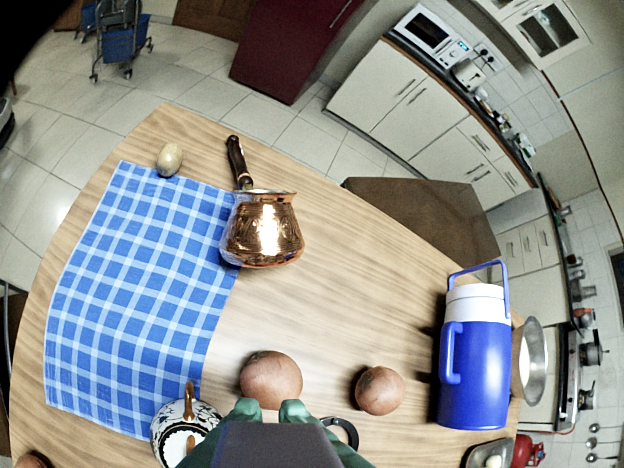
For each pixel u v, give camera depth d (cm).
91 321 18.5
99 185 20.7
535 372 63.6
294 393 25.5
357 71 124.1
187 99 104.7
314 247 39.1
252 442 5.3
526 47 85.1
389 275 46.4
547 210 186.8
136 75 80.8
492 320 40.1
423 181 132.5
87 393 16.0
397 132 165.7
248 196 23.6
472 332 40.5
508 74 125.7
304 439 5.9
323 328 36.9
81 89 52.8
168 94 96.8
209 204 30.7
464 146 161.0
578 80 98.2
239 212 24.5
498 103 154.0
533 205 202.8
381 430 37.9
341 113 158.5
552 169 191.3
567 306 147.4
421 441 41.9
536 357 65.1
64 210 58.2
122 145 22.9
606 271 159.9
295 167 40.4
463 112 135.2
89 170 67.3
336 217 42.8
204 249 29.4
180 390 23.8
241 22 112.4
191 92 106.6
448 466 44.4
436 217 130.0
